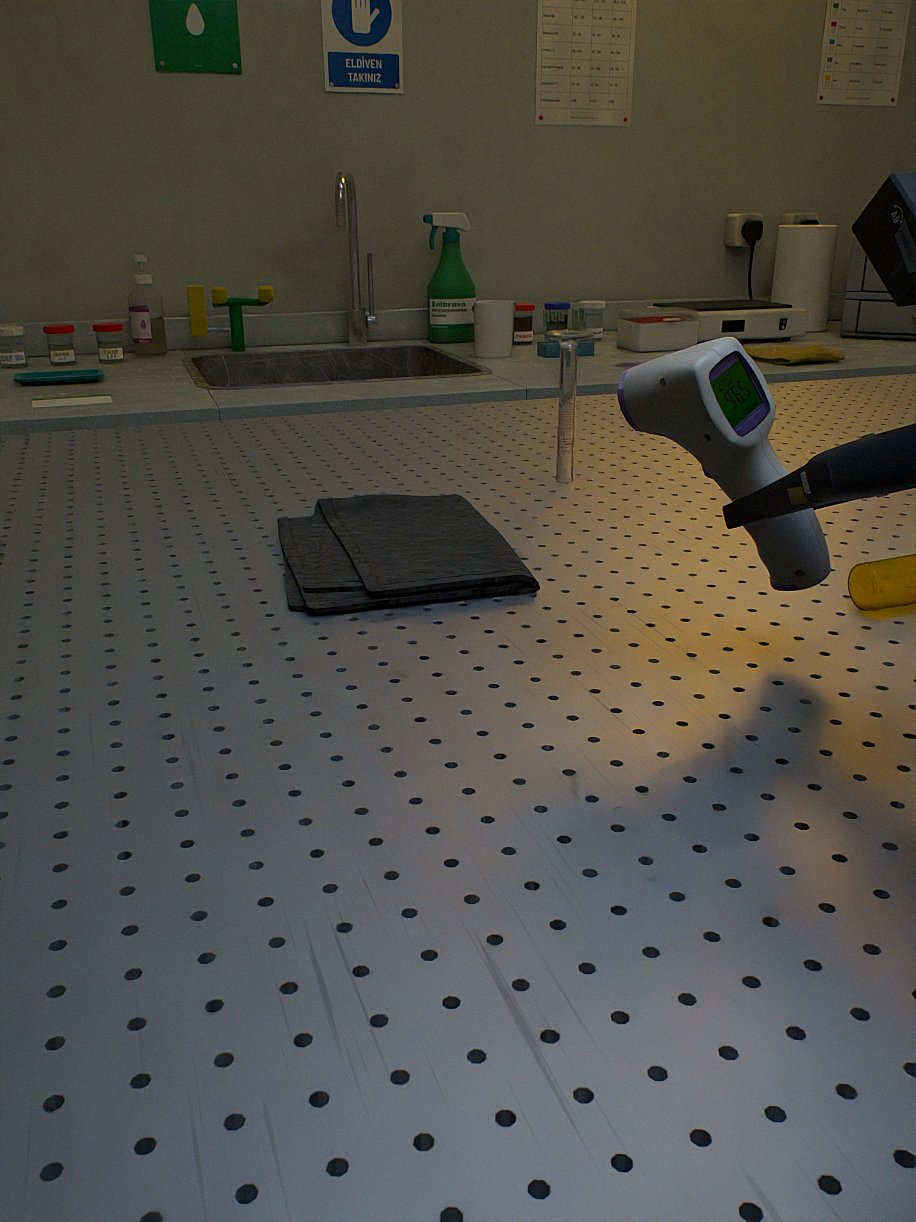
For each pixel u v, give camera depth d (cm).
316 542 78.3
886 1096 30.8
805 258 210.9
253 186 191.3
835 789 47.0
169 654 61.7
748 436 56.5
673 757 49.8
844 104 222.3
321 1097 31.2
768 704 55.0
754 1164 28.7
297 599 69.1
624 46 203.4
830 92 220.4
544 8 196.2
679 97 210.6
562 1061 32.2
